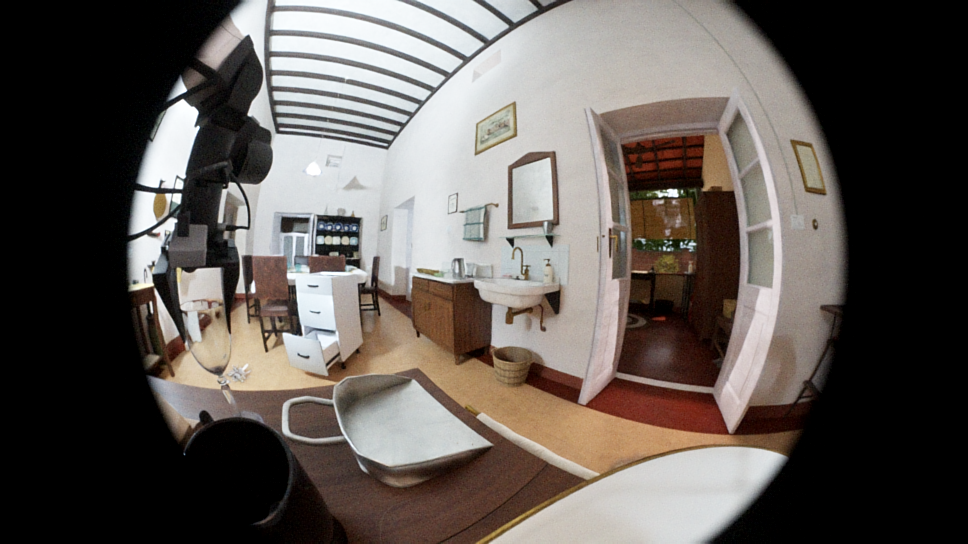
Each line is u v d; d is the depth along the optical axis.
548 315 1.523
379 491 0.091
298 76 1.597
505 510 0.088
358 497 0.073
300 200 3.742
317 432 0.137
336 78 2.156
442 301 1.778
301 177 3.663
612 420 0.859
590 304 1.280
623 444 0.639
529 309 1.629
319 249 4.217
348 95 2.809
